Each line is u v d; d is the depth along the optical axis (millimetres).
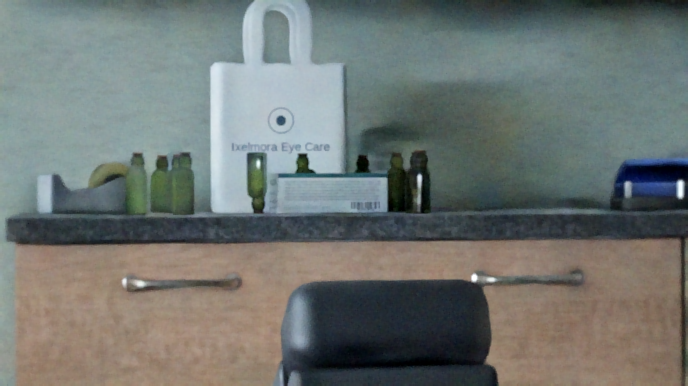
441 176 2731
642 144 2776
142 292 2233
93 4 2656
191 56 2677
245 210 2506
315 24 2703
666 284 2329
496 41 2742
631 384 2323
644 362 2325
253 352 2253
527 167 2750
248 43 2504
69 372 2221
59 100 2650
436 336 696
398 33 2721
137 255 2232
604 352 2317
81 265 2223
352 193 2424
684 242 2335
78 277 2222
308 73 2516
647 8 2776
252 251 2253
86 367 2224
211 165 2569
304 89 2515
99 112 2658
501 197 2744
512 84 2746
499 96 2743
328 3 2706
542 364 2306
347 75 2710
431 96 2728
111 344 2228
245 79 2504
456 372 695
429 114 2728
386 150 2719
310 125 2517
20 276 2212
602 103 2766
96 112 2657
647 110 2776
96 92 2657
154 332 2236
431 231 2269
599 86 2766
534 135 2751
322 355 690
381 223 2260
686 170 2632
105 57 2659
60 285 2219
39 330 2216
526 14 2749
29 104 2644
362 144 2714
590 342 2315
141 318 2233
